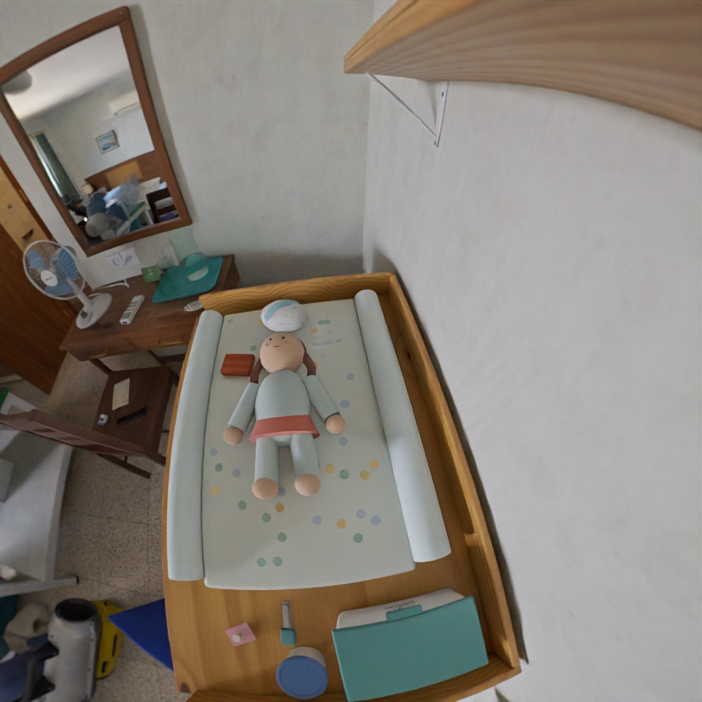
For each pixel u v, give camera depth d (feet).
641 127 0.232
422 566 1.060
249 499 1.184
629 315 0.404
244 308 2.085
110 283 2.983
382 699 0.519
